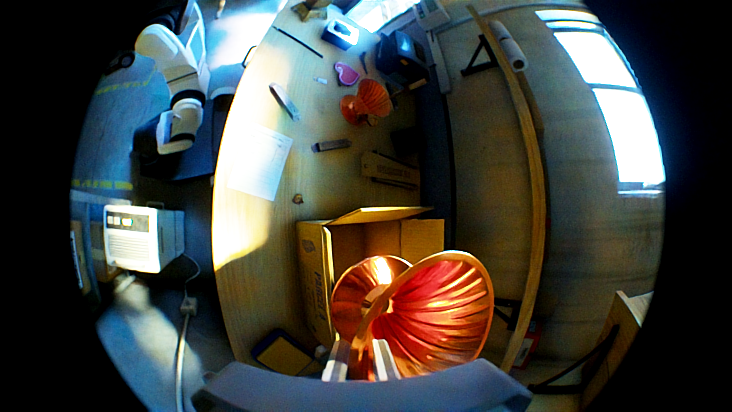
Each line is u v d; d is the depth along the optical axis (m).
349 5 1.399
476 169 0.534
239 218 0.298
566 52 0.185
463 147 0.568
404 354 0.120
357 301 0.157
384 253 0.439
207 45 0.644
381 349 0.084
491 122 0.484
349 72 0.464
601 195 0.208
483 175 0.516
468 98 0.539
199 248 0.794
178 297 0.528
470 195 0.549
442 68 0.593
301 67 0.372
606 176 0.188
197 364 0.233
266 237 0.333
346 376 0.062
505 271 0.439
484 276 0.109
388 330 0.143
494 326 0.428
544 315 0.243
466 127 0.555
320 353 0.373
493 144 0.486
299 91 0.375
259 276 0.316
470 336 0.111
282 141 0.355
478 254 0.515
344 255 0.450
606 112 0.158
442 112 0.625
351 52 0.479
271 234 0.340
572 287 0.259
